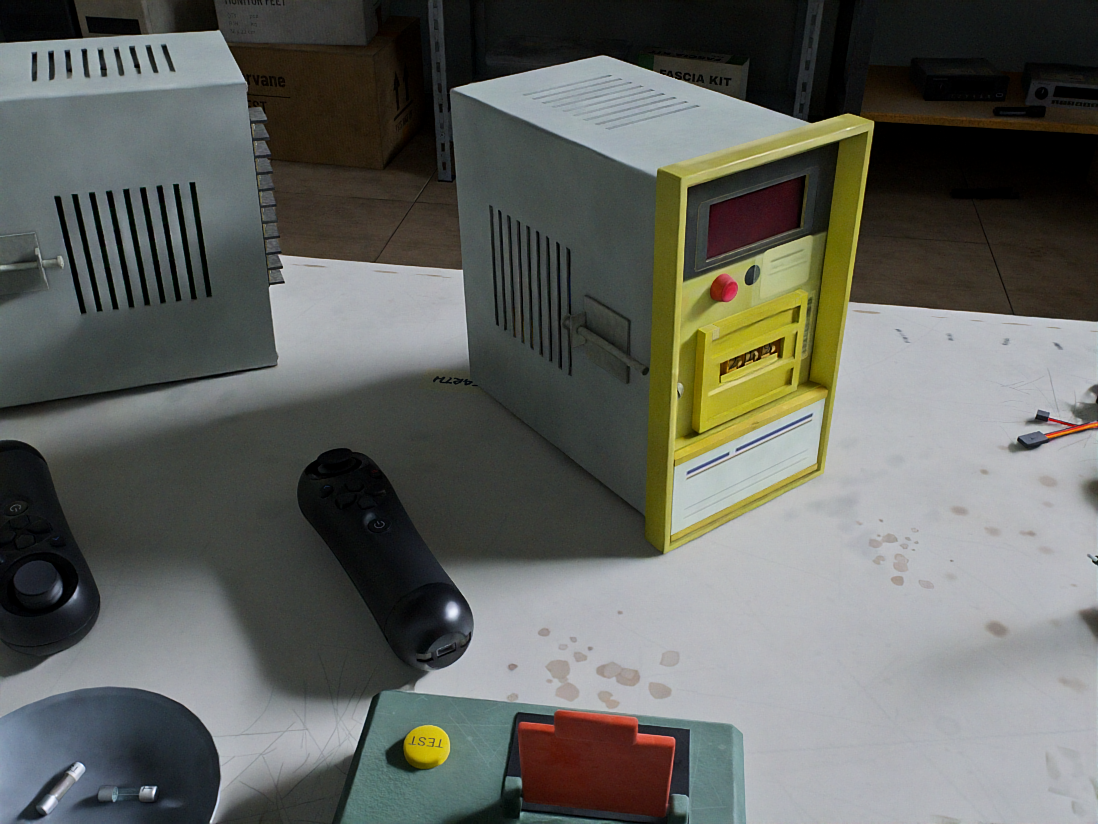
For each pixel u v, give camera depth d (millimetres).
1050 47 2770
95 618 454
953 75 2526
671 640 464
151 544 515
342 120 2783
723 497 516
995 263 2394
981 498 542
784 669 450
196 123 551
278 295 718
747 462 515
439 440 584
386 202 2669
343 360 651
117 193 555
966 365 644
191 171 563
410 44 2906
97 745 403
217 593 488
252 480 555
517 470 562
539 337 545
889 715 431
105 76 555
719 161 420
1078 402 612
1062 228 2537
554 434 566
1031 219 2578
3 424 597
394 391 623
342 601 484
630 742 312
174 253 583
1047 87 2495
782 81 2938
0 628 437
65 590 448
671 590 489
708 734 382
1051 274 2346
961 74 2547
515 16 2967
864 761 413
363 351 659
